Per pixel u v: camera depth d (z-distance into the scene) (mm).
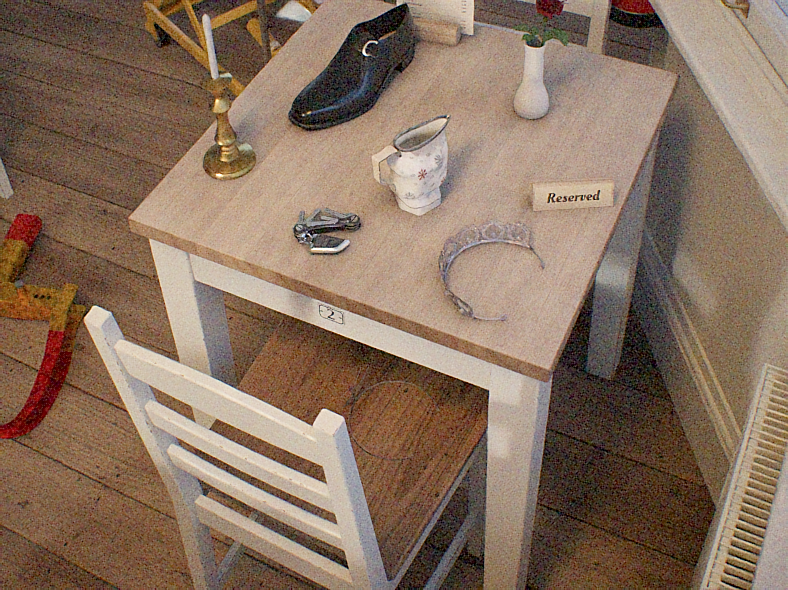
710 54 1787
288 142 1747
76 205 2811
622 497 2082
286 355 1807
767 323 1767
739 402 1926
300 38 1964
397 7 1861
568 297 1466
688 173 2049
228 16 3045
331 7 2034
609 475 2121
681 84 2026
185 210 1643
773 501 1185
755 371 1839
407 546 1534
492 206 1607
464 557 2014
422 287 1497
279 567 2022
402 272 1520
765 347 1786
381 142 1732
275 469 1338
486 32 1942
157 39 3301
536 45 1703
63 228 2749
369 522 1350
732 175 1840
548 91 1804
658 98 1773
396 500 1590
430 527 1624
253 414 1229
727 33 1786
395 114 1783
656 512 2052
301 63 1906
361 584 1458
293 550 1565
